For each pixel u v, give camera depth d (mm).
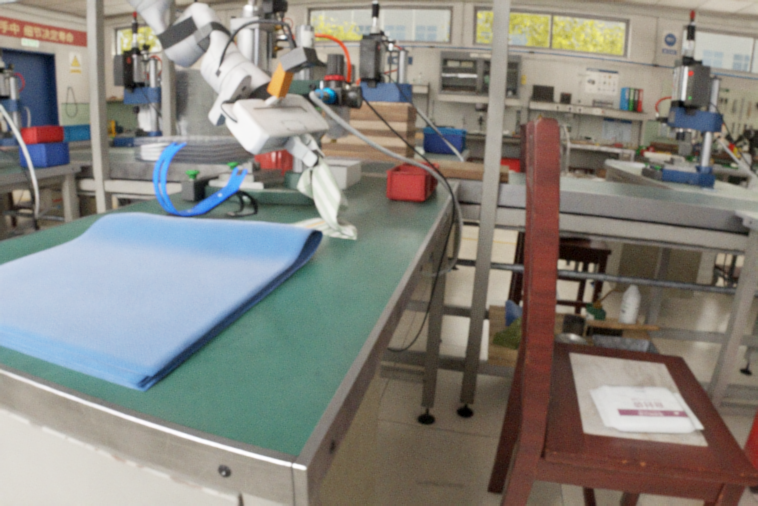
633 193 1342
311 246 565
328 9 6970
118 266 482
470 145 6934
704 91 1668
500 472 1130
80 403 255
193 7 655
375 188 1125
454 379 1724
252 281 453
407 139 1837
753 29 5464
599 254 1900
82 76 7759
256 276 467
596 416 750
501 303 2474
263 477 230
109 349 305
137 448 251
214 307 388
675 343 2013
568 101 6176
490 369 1439
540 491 1155
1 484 352
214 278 459
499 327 1661
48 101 7282
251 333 364
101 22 1471
